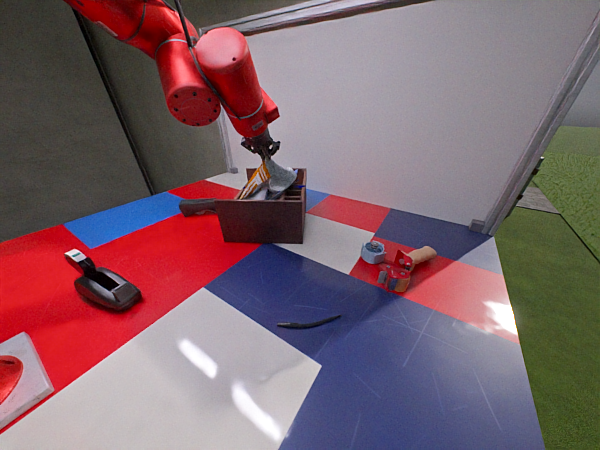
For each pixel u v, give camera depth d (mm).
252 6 1192
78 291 528
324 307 523
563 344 1367
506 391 373
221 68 365
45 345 441
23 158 2114
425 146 816
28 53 1911
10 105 1949
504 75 628
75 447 312
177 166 2472
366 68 804
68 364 410
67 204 2455
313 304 530
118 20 335
